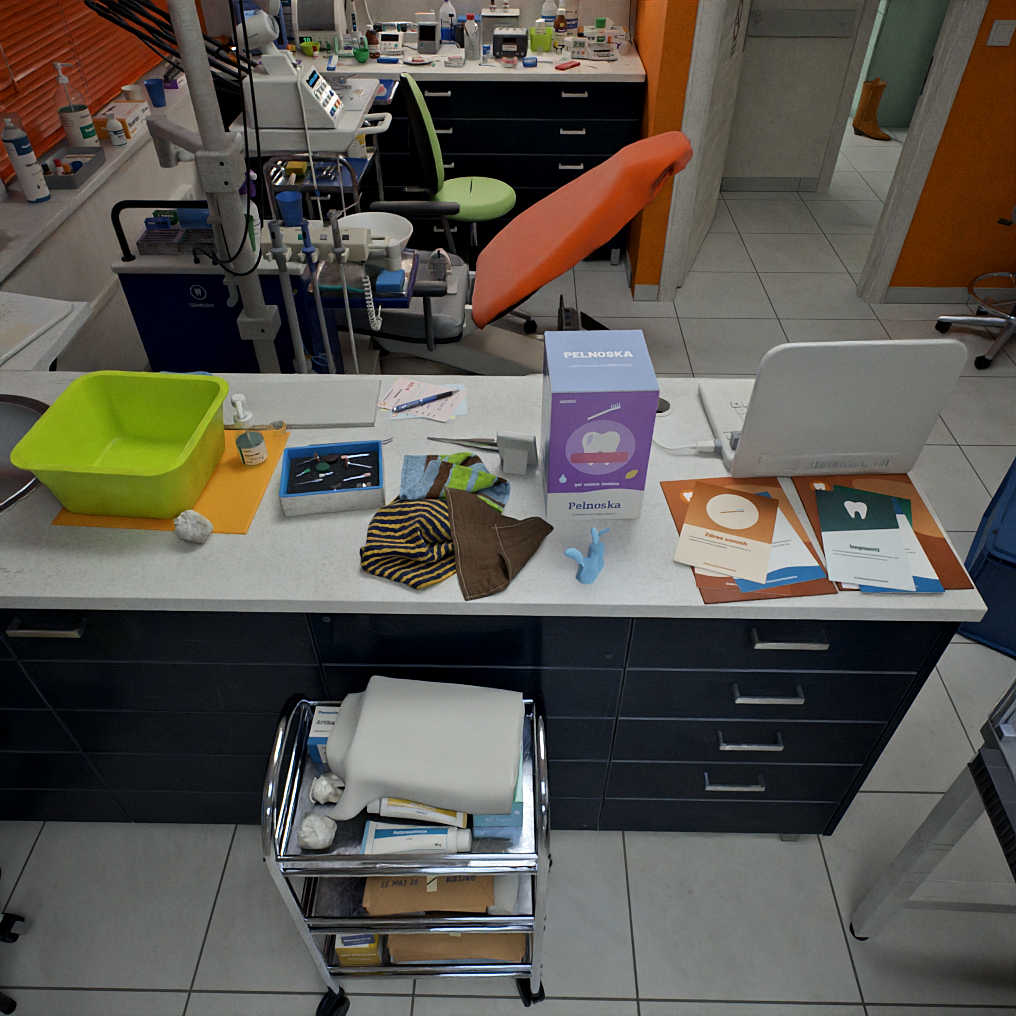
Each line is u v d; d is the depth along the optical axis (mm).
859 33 4067
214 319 2146
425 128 2854
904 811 1870
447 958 1467
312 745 1234
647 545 1259
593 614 1187
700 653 1274
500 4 3645
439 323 2553
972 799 1244
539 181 3616
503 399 1552
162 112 2948
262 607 1188
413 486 1316
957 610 1166
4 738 1488
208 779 1581
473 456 1376
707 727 1422
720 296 3706
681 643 1257
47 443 1288
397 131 3479
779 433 1299
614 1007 1573
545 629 1239
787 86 4256
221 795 1626
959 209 3365
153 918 1694
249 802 1645
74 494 1261
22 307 1783
